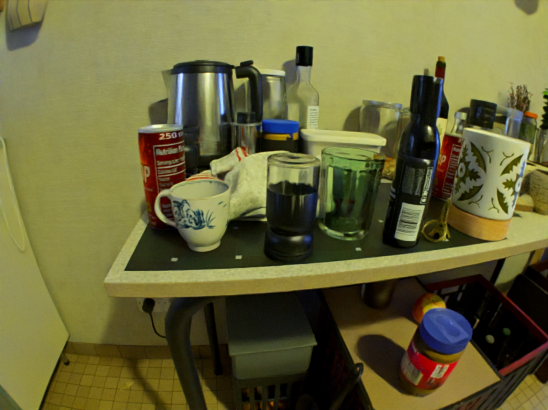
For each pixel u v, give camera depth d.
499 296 0.780
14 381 0.469
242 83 0.641
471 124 0.706
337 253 0.294
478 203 0.318
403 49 0.661
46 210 0.666
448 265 0.295
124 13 0.520
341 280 0.271
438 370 0.382
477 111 0.677
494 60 0.705
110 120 0.616
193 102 0.488
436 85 0.236
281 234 0.272
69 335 0.852
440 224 0.324
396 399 0.433
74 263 0.745
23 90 0.528
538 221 0.393
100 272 0.772
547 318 0.752
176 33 0.566
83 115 0.595
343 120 0.718
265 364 0.620
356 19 0.614
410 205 0.281
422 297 0.616
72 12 0.484
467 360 0.494
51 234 0.696
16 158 0.590
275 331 0.651
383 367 0.506
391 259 0.287
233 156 0.487
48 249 0.711
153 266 0.257
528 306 0.860
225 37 0.590
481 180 0.309
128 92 0.599
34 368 0.581
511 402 0.677
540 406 0.601
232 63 0.618
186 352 0.318
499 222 0.309
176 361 0.320
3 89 0.508
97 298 0.807
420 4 0.612
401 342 0.567
